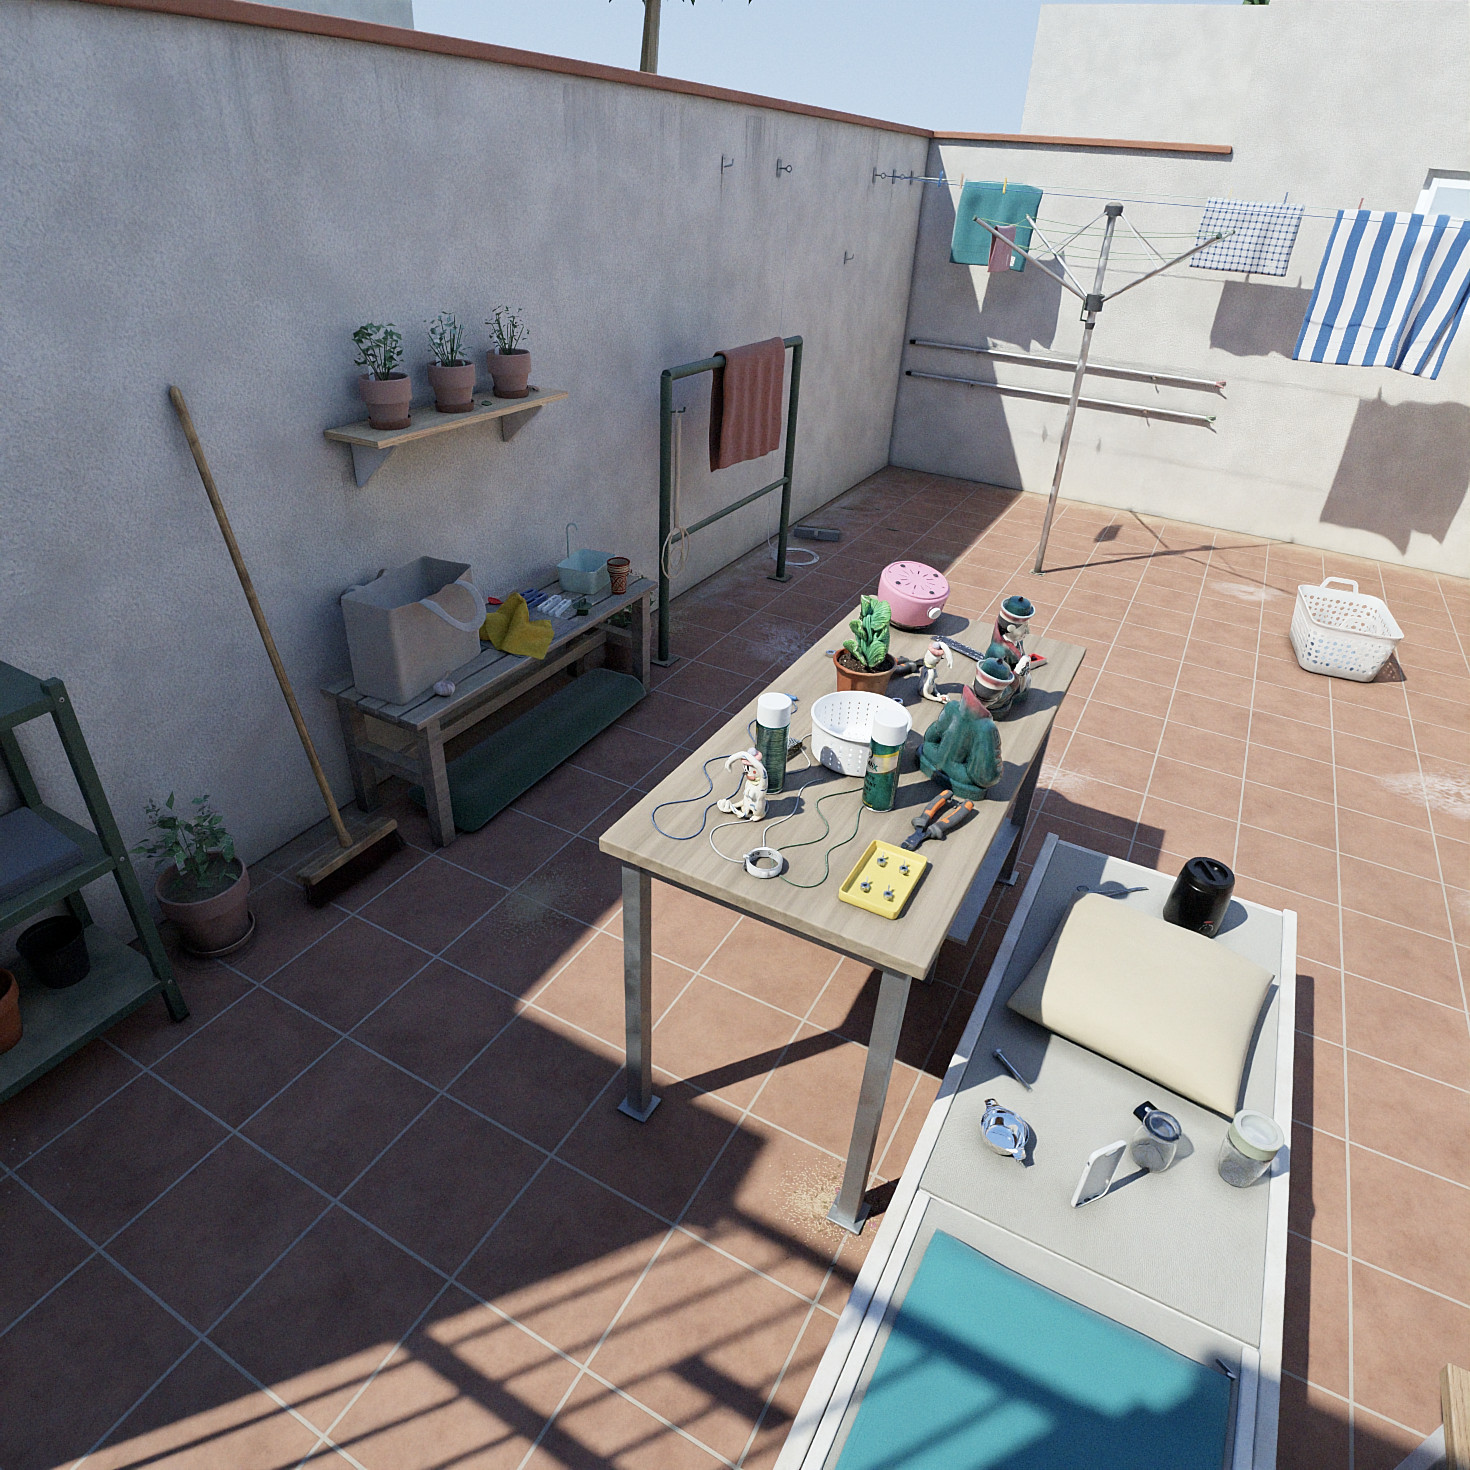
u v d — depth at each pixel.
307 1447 1.437
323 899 2.522
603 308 3.295
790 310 4.573
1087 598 4.627
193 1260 1.677
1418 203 4.613
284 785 2.653
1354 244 4.350
